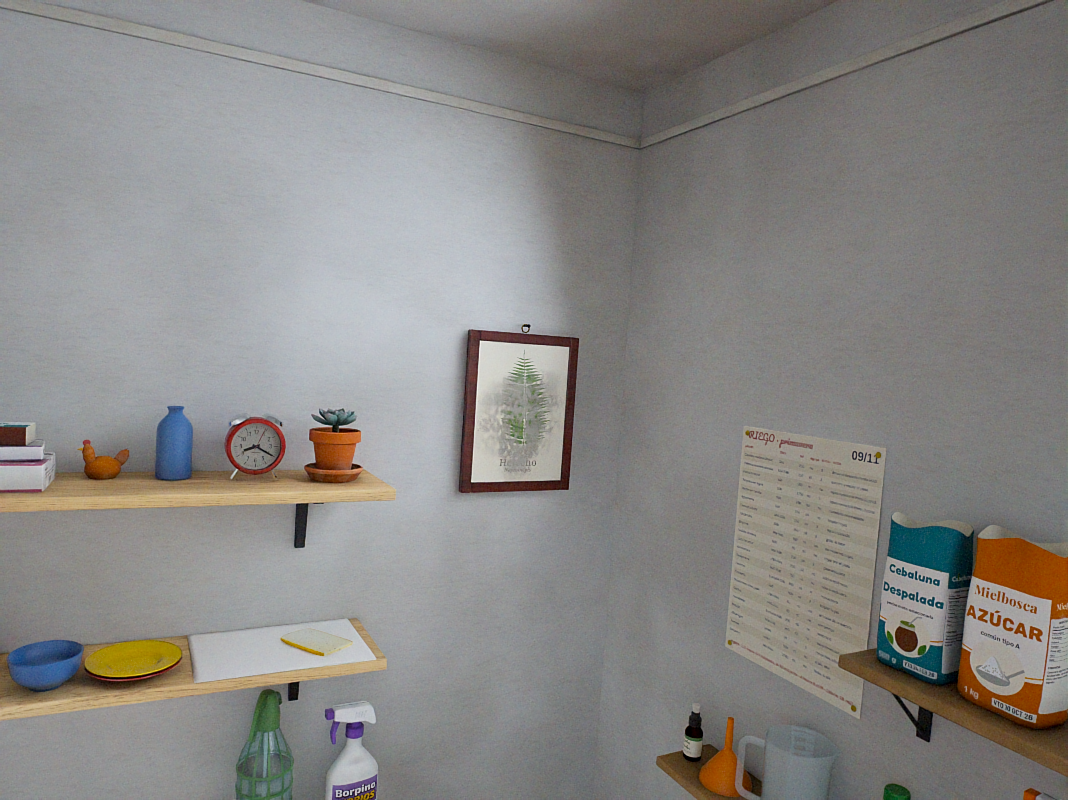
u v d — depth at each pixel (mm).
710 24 1321
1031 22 932
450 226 1495
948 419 1018
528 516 1632
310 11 1339
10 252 1162
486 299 1544
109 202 1219
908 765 1052
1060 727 830
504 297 1562
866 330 1140
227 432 1255
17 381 1180
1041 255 916
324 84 1361
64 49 1172
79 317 1213
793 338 1270
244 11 1289
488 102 1511
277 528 1387
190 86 1260
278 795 1290
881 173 1124
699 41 1394
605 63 1529
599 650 1749
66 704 1064
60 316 1200
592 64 1539
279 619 1402
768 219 1330
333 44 1362
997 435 958
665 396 1579
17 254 1167
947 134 1031
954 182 1020
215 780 1371
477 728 1616
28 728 1225
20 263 1169
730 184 1421
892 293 1102
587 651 1733
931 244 1048
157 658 1193
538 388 1599
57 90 1173
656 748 1566
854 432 1154
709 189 1474
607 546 1735
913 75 1080
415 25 1406
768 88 1339
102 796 1285
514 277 1569
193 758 1350
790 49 1294
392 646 1510
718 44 1402
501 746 1647
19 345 1178
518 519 1621
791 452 1262
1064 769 757
